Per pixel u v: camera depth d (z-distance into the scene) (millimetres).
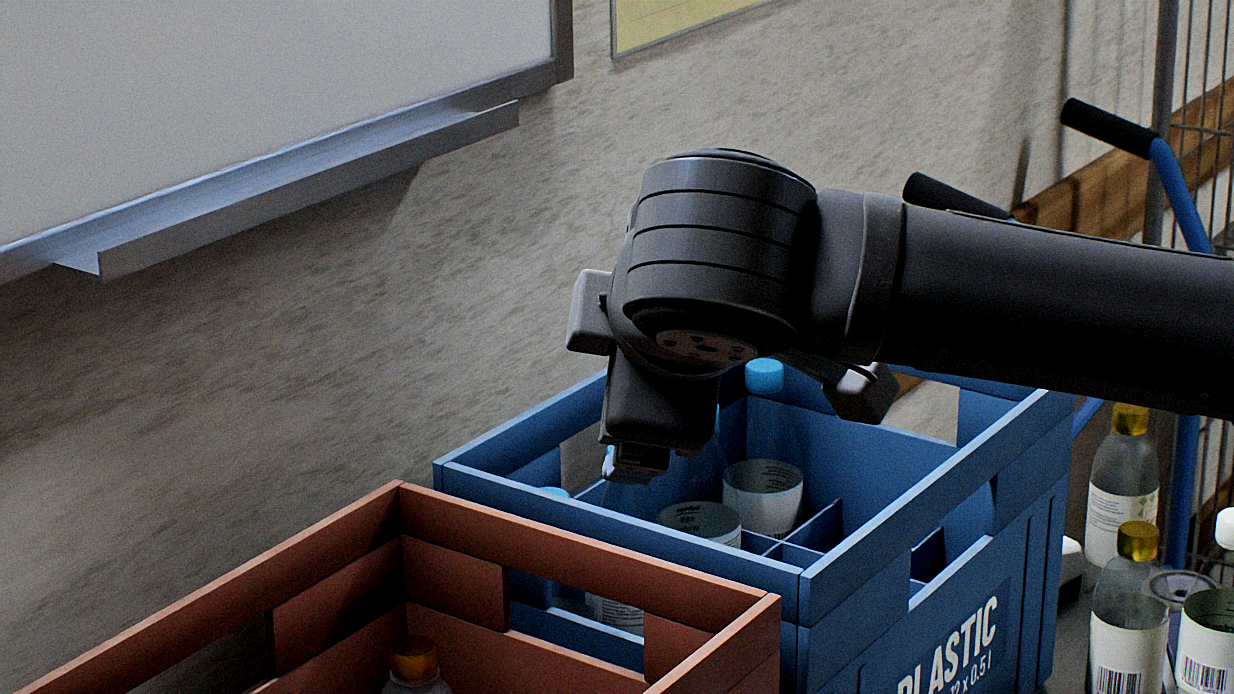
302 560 1290
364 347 1395
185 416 1265
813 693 1266
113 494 1227
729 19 1695
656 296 789
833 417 1668
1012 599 1517
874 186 1972
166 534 1272
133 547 1250
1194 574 1708
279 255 1307
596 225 1596
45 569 1192
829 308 790
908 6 1957
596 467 1665
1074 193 2350
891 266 783
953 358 799
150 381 1234
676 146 1667
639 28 1585
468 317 1485
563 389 1604
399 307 1417
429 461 1481
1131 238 2601
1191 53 2659
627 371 912
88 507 1212
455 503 1332
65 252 1136
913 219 792
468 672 1374
